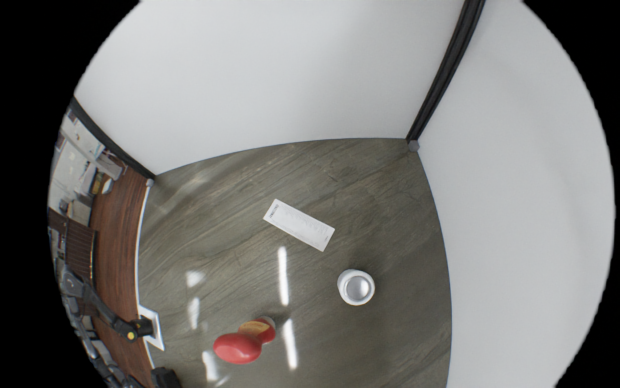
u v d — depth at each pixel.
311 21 0.179
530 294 0.125
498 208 0.224
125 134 0.239
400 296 0.373
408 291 0.376
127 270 1.099
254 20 0.153
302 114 0.415
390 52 0.246
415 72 0.288
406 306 0.364
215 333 0.326
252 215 0.440
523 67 0.072
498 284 0.210
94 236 1.066
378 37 0.214
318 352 0.327
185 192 0.465
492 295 0.220
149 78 0.152
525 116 0.118
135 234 1.276
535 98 0.082
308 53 0.249
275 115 0.403
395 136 0.523
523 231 0.163
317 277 0.391
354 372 0.305
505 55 0.092
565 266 0.063
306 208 0.447
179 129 0.346
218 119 0.367
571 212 0.061
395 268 0.396
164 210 0.443
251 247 0.412
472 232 0.303
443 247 0.411
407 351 0.320
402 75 0.302
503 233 0.212
